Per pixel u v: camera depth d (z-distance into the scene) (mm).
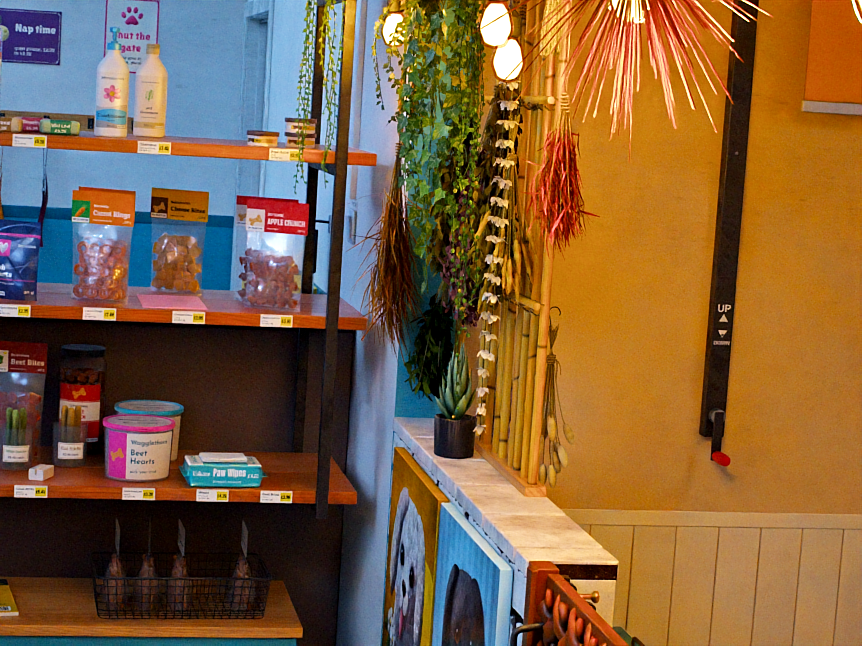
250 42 7861
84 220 4140
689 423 4233
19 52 7767
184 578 4242
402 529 3829
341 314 4201
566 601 2733
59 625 4158
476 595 3143
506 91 3327
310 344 4679
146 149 4027
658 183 4148
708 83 4141
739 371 4239
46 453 4421
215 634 4223
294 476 4340
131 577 4216
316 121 4242
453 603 3319
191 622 4247
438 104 4035
